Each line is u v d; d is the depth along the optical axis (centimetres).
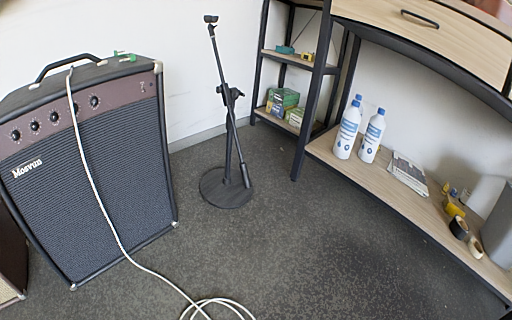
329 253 70.7
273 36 126.0
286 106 129.8
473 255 43.3
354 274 63.4
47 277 40.0
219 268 62.1
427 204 67.2
